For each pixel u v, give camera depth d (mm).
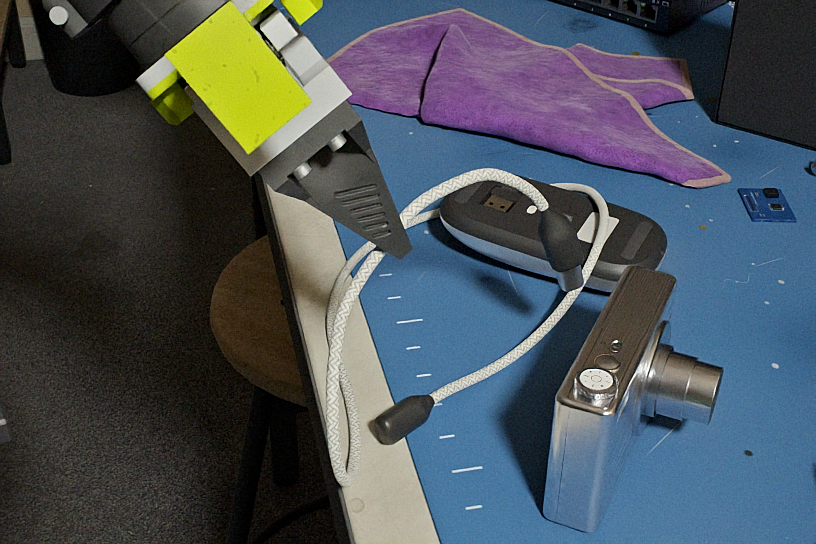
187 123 2721
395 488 422
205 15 334
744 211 599
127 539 1584
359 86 714
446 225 544
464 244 566
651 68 756
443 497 415
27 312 2045
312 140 337
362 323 511
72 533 1592
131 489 1668
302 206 600
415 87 717
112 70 2821
